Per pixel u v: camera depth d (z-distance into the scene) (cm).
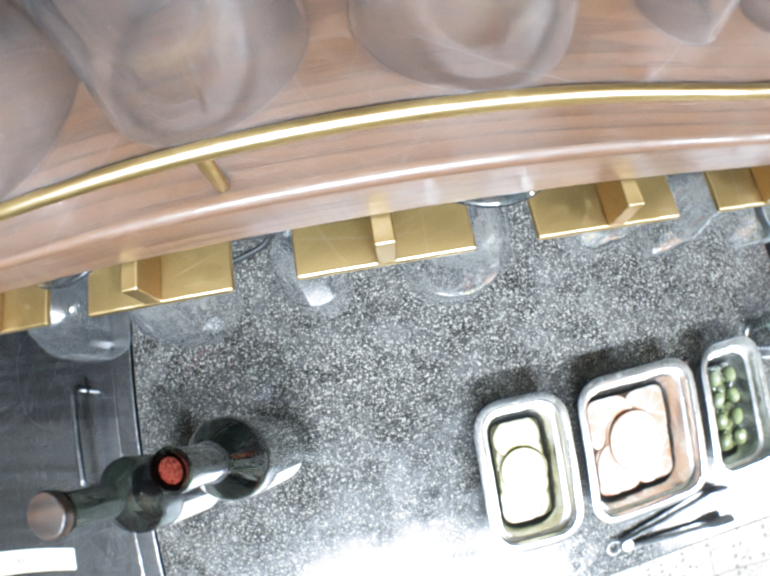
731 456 50.9
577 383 57.2
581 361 57.9
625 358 57.8
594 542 51.7
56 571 51.7
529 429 53.6
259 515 54.0
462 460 55.3
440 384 57.8
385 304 60.6
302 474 55.3
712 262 60.7
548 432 52.5
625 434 52.2
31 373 59.5
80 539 53.0
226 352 59.5
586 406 54.7
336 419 57.0
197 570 51.9
